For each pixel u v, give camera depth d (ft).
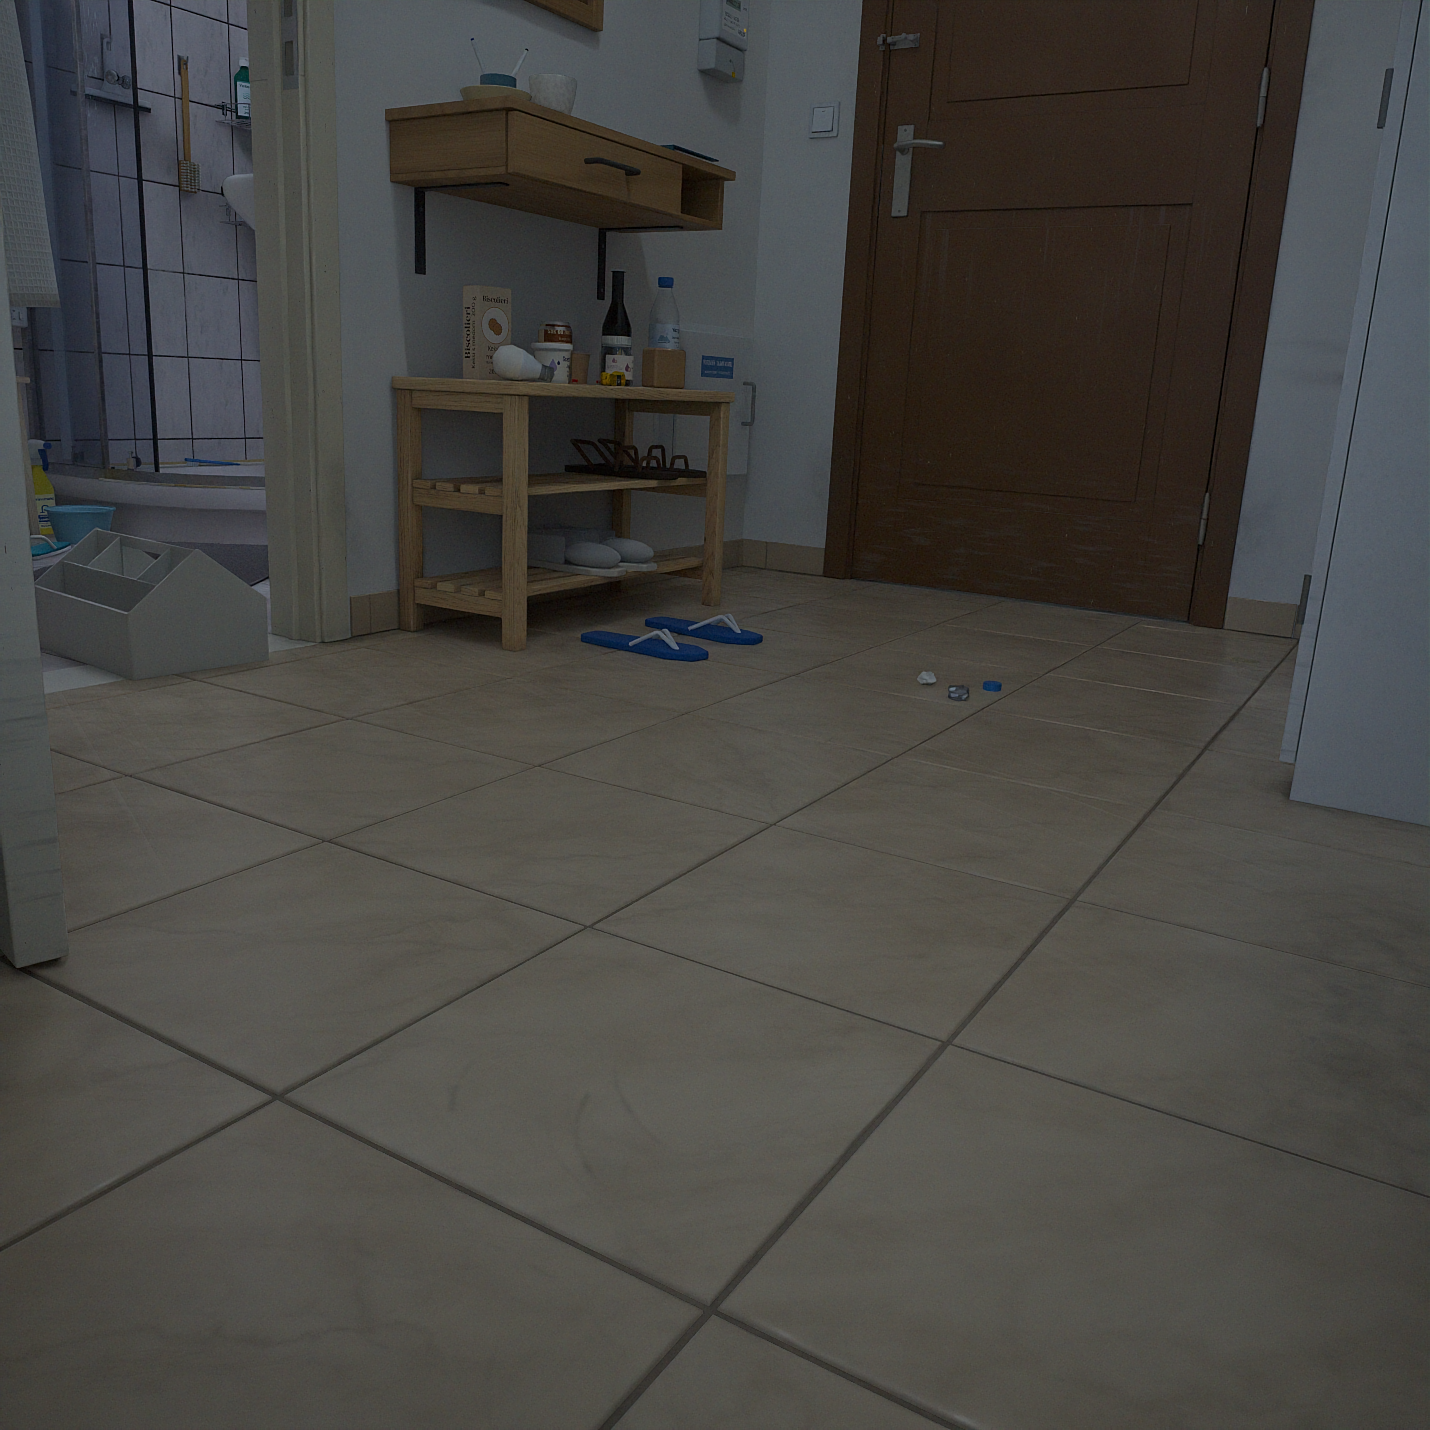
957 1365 1.960
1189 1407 1.894
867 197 9.693
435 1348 1.944
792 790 4.807
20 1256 2.092
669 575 9.986
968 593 10.027
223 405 13.156
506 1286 2.088
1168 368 8.824
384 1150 2.454
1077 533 9.378
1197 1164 2.521
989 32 9.006
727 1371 1.927
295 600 7.005
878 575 10.320
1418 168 4.339
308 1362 1.901
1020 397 9.414
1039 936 3.603
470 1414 1.821
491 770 4.875
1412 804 4.751
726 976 3.248
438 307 7.359
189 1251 2.129
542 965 3.258
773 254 10.257
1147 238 8.715
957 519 9.861
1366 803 4.838
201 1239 2.161
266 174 6.509
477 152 6.514
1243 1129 2.652
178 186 12.270
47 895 3.053
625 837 4.218
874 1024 3.034
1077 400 9.193
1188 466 8.860
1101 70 8.656
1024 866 4.125
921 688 6.624
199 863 3.814
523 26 7.544
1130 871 4.125
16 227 4.305
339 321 6.703
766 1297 2.092
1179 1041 3.016
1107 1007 3.173
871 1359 1.965
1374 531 4.640
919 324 9.736
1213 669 7.500
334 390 6.757
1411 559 4.592
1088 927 3.662
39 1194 2.253
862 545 10.344
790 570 10.724
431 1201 2.296
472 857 3.973
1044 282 9.152
